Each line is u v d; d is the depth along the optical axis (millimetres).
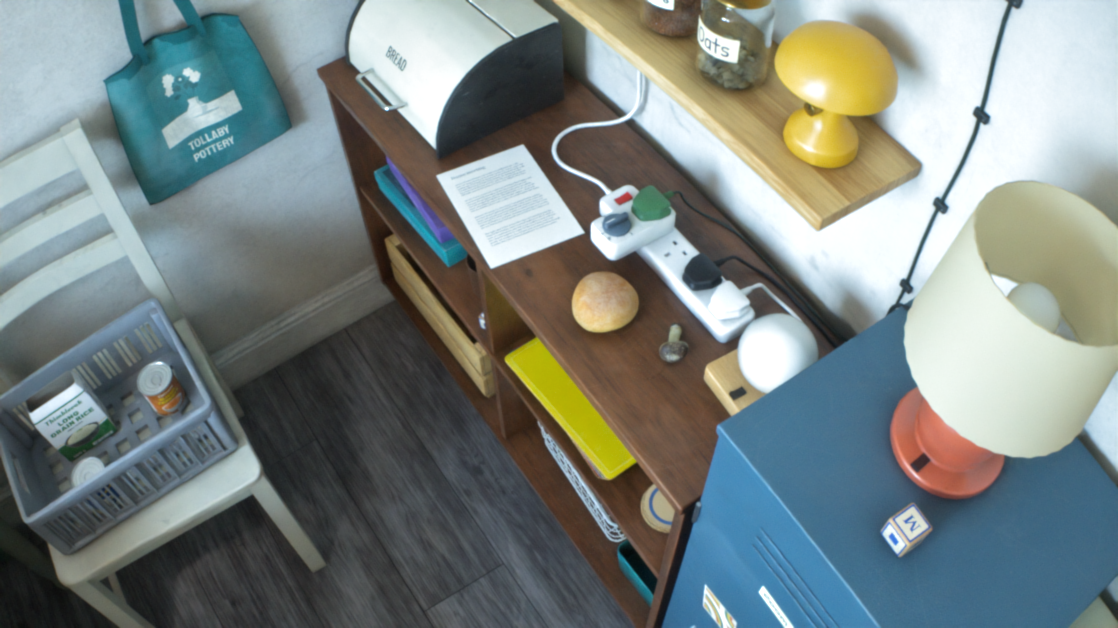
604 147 1424
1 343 1655
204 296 1913
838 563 853
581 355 1254
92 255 1525
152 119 1433
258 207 1805
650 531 1484
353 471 2078
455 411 2127
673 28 1023
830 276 1225
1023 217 703
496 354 1648
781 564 971
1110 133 664
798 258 1273
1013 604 818
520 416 1890
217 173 1672
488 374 1913
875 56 804
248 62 1467
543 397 1576
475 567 1961
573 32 1458
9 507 2005
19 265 1543
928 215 972
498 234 1354
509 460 2064
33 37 1206
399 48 1412
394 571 1968
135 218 1636
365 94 1521
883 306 1150
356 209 1974
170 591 1977
